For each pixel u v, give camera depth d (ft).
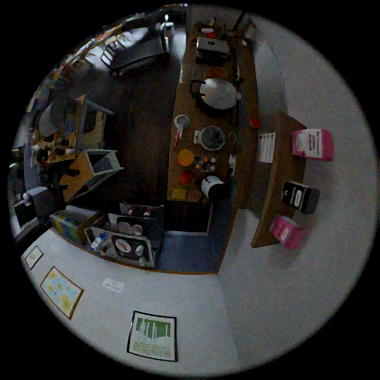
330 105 0.334
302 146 0.741
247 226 2.390
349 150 0.289
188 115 2.259
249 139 2.078
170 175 2.623
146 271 3.534
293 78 0.686
